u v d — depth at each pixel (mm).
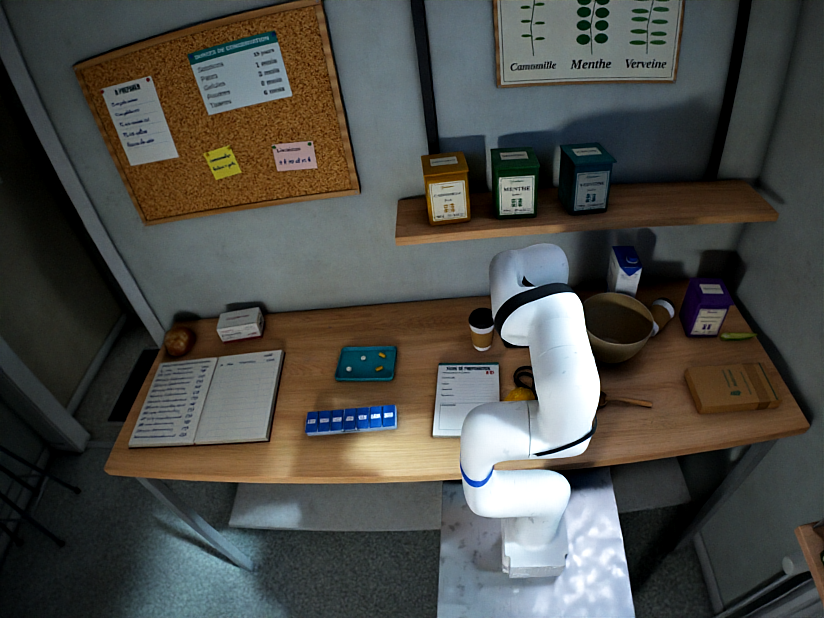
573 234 1189
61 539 1739
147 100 936
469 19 845
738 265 1189
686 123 962
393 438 1014
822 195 809
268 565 1632
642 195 1015
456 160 950
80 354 2457
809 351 898
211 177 1078
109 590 1560
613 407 991
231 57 882
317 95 946
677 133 981
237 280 1317
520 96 951
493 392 1060
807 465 893
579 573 821
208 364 1238
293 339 1295
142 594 1549
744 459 1036
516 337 614
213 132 998
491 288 672
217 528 1766
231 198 1119
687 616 1275
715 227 1150
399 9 835
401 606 1474
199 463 1012
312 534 1719
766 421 885
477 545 901
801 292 918
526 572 808
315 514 1560
